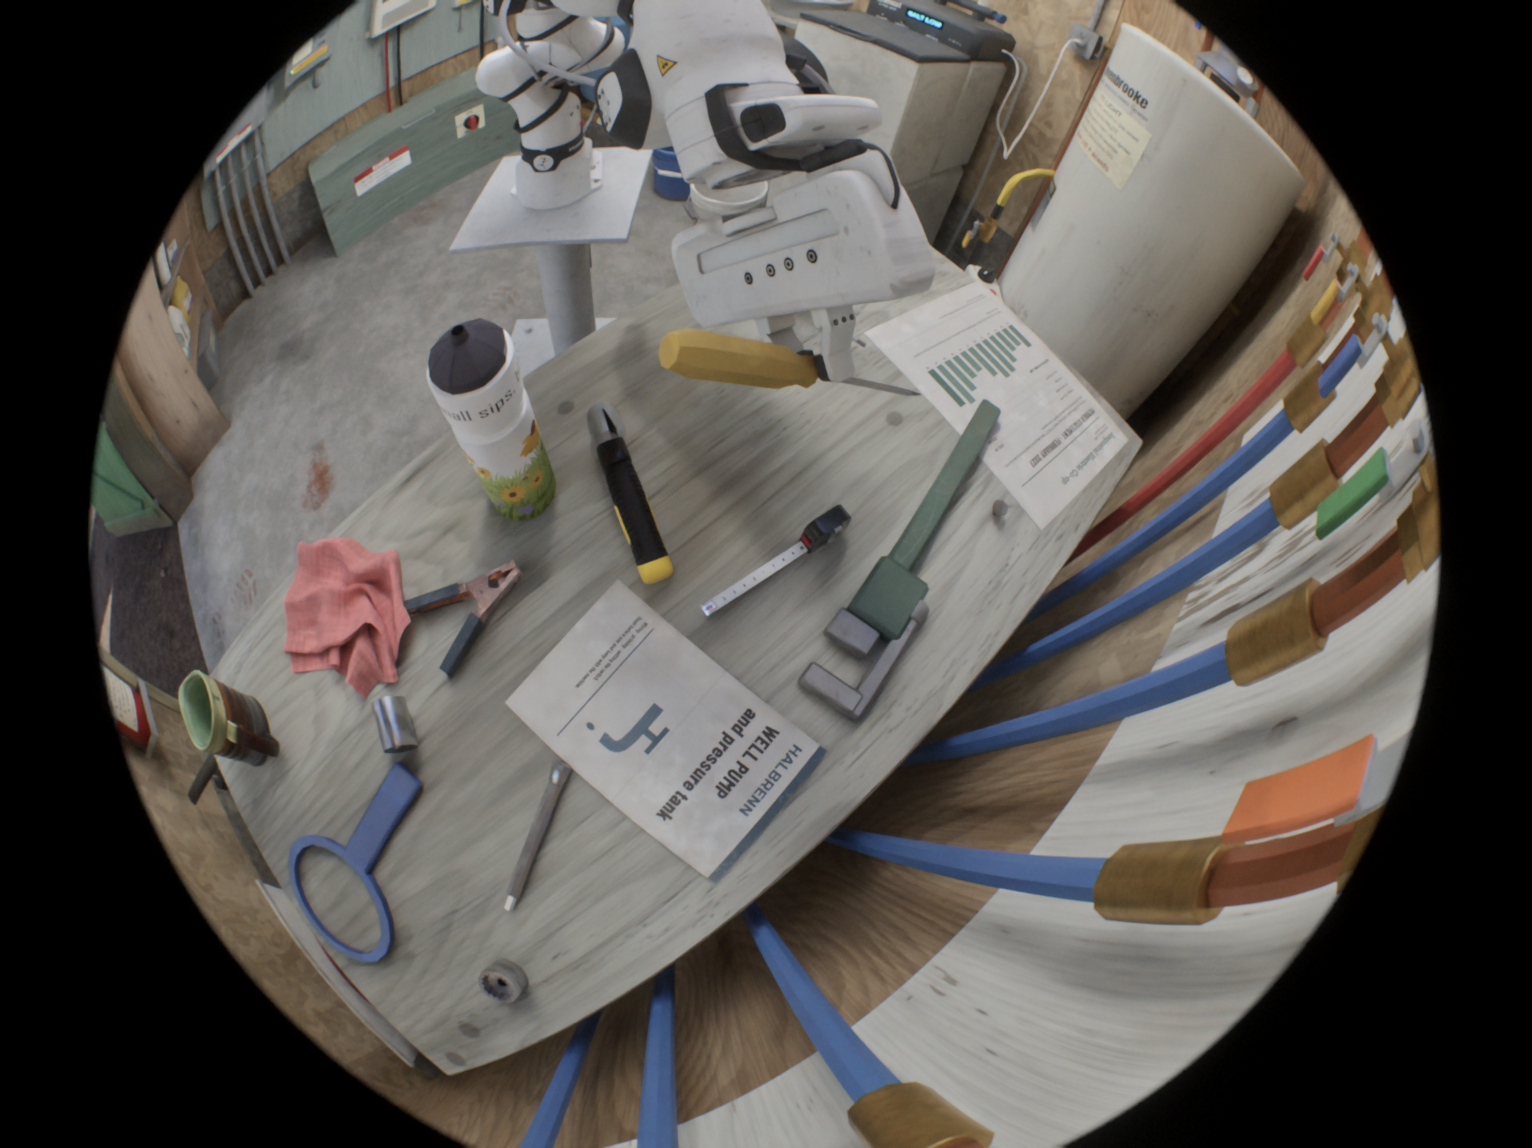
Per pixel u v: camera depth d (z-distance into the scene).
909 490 0.573
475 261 1.753
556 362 0.580
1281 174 0.414
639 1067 0.388
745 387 0.594
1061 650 0.509
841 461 0.575
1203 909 0.103
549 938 0.378
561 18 0.515
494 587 0.487
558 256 1.080
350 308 1.633
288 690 0.412
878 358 0.631
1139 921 0.133
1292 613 0.159
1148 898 0.128
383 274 1.705
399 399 1.516
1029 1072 0.122
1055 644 0.510
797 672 0.495
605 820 0.428
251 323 1.573
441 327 1.630
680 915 0.405
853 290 0.296
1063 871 0.193
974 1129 0.073
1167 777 0.251
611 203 0.963
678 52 0.256
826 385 0.608
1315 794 0.062
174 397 0.996
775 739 0.468
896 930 0.401
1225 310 1.086
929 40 0.931
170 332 0.801
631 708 0.462
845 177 0.259
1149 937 0.152
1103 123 0.697
